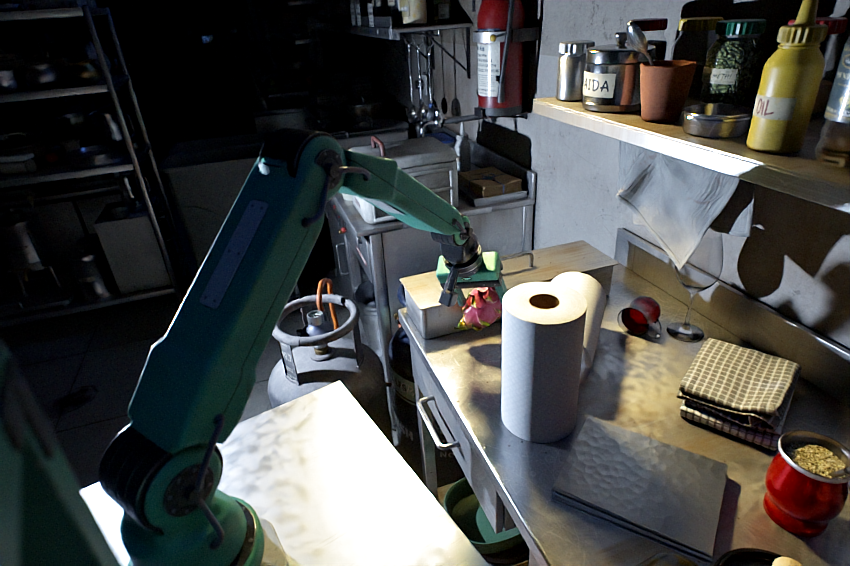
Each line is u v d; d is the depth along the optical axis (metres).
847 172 0.568
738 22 0.811
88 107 5.579
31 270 2.696
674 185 0.910
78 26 8.367
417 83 2.448
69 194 2.940
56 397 2.316
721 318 1.087
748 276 1.024
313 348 1.491
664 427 0.855
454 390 0.966
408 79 2.807
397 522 0.690
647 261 1.267
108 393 2.319
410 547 0.657
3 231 2.582
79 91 2.299
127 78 2.675
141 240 2.686
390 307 1.758
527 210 1.767
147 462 0.465
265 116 3.991
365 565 0.640
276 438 0.838
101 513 0.731
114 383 2.380
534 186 1.733
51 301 2.692
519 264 1.214
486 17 1.511
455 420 0.975
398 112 3.063
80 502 0.237
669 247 0.963
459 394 0.956
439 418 1.093
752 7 0.904
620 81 0.879
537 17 1.530
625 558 0.663
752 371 0.861
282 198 0.521
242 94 10.593
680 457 0.773
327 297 1.486
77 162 2.436
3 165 2.402
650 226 0.988
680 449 0.786
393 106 3.139
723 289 1.066
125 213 2.628
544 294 0.806
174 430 0.471
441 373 1.012
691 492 0.720
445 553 0.647
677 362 0.999
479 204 1.717
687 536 0.662
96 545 0.238
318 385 1.373
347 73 3.500
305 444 0.823
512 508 0.747
